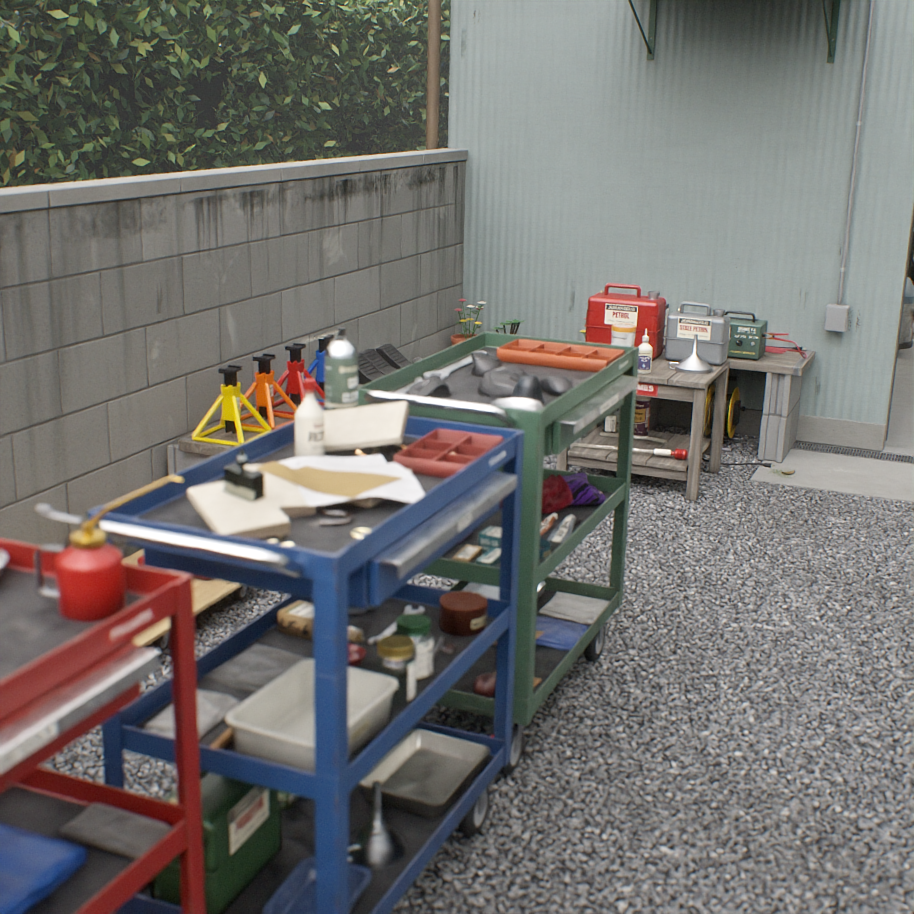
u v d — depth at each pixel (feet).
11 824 5.970
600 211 18.958
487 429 8.090
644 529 14.823
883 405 18.061
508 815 8.925
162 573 5.602
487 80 19.127
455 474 7.086
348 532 6.516
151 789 9.159
